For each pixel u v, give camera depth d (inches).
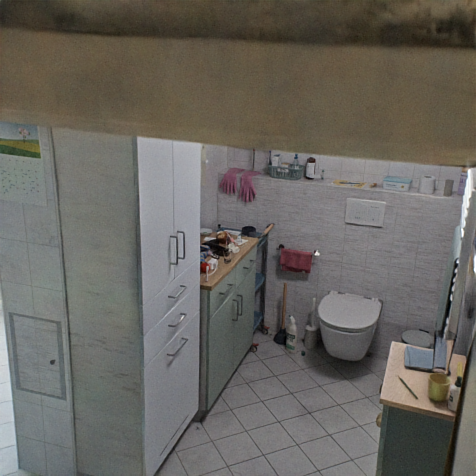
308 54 14.59
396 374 87.79
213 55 15.39
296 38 15.10
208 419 131.73
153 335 100.44
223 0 15.41
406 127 14.39
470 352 53.46
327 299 150.00
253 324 163.72
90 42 16.44
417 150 15.01
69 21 17.05
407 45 13.91
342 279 156.65
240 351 145.87
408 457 83.86
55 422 109.68
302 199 152.96
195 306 117.24
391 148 15.20
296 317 165.12
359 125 14.73
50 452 112.61
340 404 138.72
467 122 13.92
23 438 113.77
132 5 16.27
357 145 15.45
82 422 107.73
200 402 128.45
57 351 103.77
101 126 19.31
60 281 98.50
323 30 14.82
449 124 14.06
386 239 149.07
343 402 139.41
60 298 99.73
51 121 19.88
